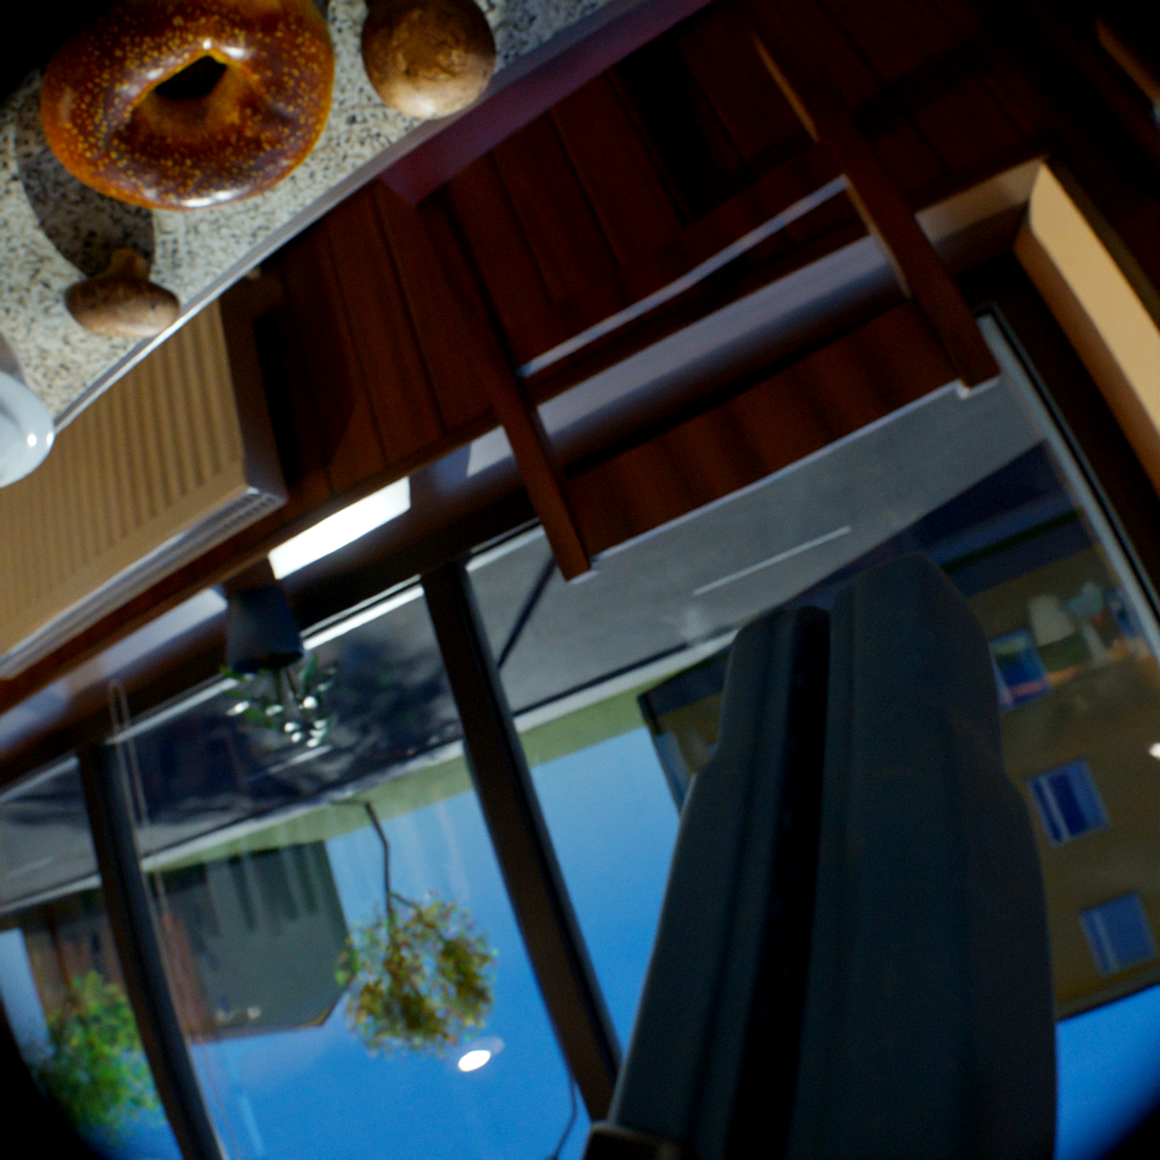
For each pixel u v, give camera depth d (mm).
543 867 931
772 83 773
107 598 941
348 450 916
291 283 1003
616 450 958
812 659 75
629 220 814
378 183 970
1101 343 706
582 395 811
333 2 210
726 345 816
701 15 821
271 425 905
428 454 841
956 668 62
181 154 217
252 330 945
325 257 985
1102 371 730
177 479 865
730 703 75
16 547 993
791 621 77
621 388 828
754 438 546
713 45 809
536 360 608
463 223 902
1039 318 788
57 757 1308
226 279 311
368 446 905
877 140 720
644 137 825
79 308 255
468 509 1010
